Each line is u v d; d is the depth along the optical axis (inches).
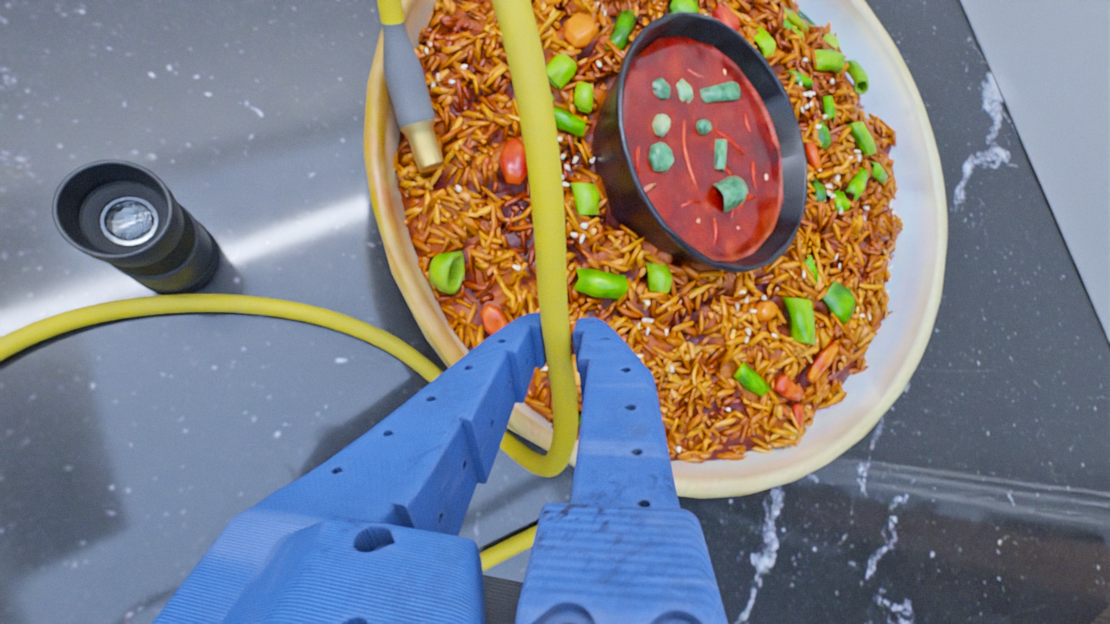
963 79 12.52
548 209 3.97
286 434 7.54
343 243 8.10
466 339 6.51
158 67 7.71
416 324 8.25
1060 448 11.81
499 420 4.37
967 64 12.63
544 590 2.21
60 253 7.07
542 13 6.77
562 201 4.01
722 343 6.90
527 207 6.62
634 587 2.19
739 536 9.32
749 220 7.03
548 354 4.84
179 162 7.62
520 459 6.91
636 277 6.66
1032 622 10.92
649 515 2.56
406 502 3.20
